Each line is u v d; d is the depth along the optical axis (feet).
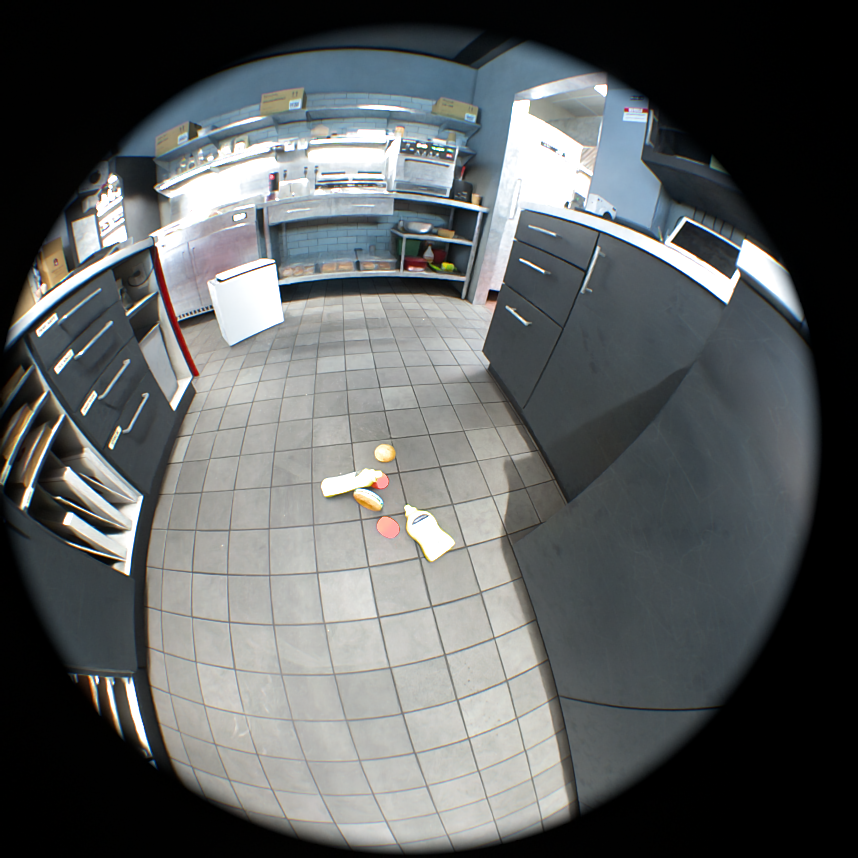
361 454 3.091
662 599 0.650
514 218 4.814
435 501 2.794
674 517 0.691
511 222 5.051
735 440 0.387
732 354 0.350
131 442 1.692
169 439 2.666
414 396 3.856
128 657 0.642
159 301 2.064
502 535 2.582
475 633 1.893
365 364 4.268
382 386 3.932
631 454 0.970
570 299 2.107
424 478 2.969
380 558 2.329
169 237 2.963
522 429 3.656
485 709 1.354
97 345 1.029
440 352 4.756
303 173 4.365
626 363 1.639
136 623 1.080
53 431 0.578
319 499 2.650
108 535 1.372
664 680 0.393
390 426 3.421
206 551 2.022
